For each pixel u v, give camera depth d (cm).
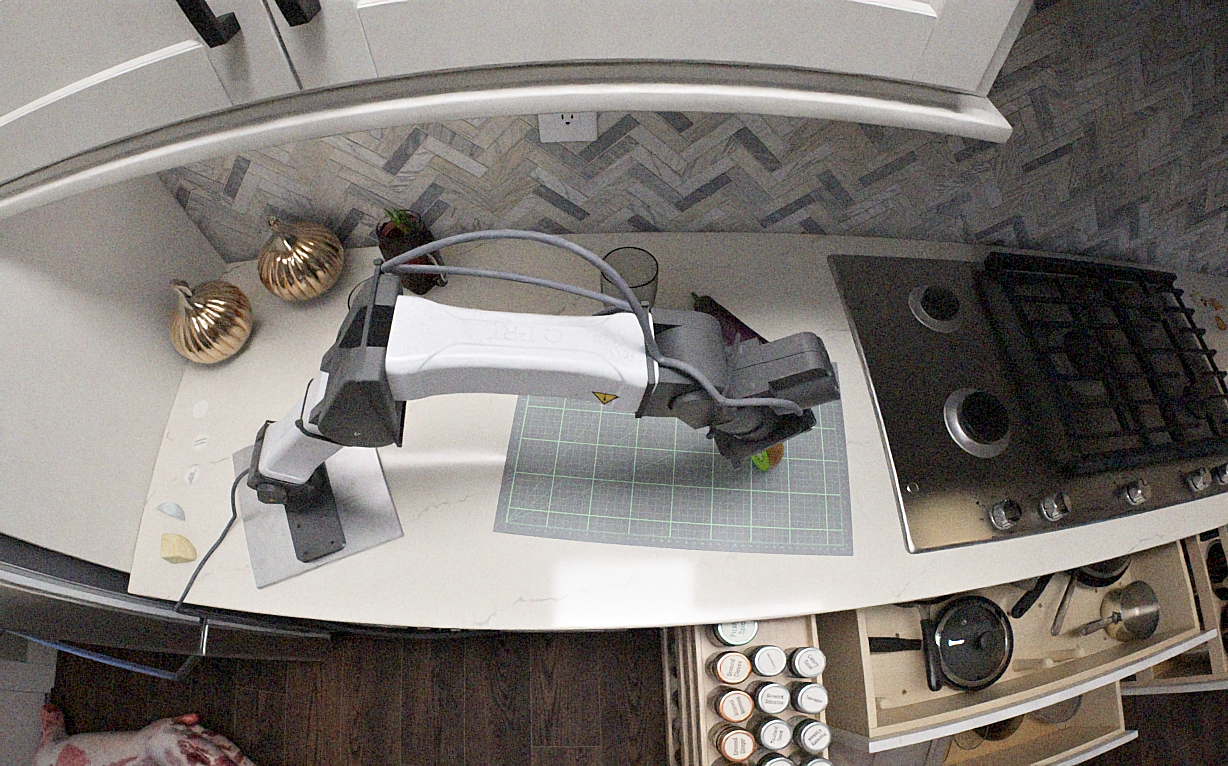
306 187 75.7
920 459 69.5
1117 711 90.8
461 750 126.0
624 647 140.7
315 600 61.4
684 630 84.7
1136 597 92.3
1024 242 89.3
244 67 28.7
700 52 31.2
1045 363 72.0
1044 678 79.3
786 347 41.2
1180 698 116.4
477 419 73.8
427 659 138.2
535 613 61.5
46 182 33.8
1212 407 72.6
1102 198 75.9
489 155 73.9
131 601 64.8
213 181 71.4
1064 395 74.2
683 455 70.9
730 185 80.7
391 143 70.3
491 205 83.2
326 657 125.6
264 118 34.2
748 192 82.0
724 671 65.0
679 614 61.3
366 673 135.4
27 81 24.5
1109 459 63.8
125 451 63.7
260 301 84.7
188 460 70.3
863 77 34.1
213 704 126.8
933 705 82.1
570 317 38.4
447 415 74.1
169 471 69.3
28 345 46.2
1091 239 86.4
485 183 78.9
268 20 26.1
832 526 65.9
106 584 60.0
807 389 41.5
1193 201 71.9
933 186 78.6
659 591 62.7
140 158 33.5
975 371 76.4
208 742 110.7
